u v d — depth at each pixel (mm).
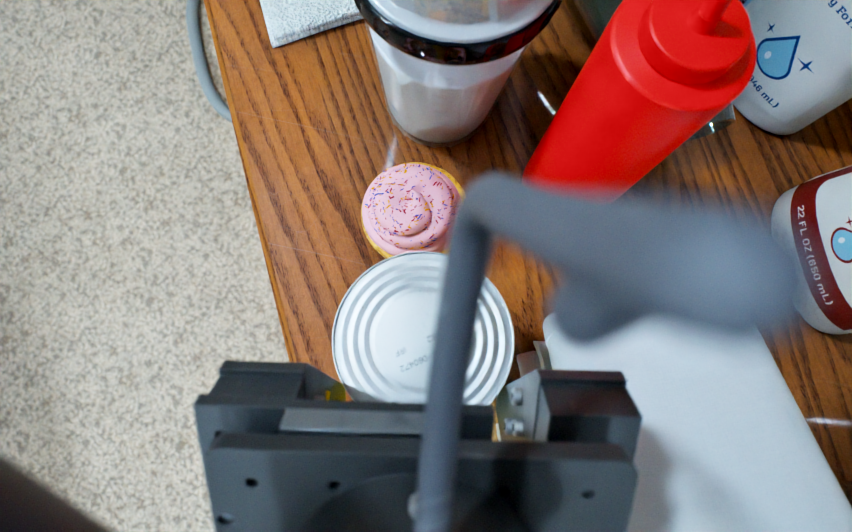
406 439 133
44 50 1250
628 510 133
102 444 1074
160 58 1251
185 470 1068
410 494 124
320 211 351
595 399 155
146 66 1246
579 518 134
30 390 1093
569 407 151
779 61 321
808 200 320
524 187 51
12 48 1250
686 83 198
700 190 359
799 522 200
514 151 362
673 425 242
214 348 1118
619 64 201
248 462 130
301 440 132
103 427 1081
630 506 132
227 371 163
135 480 1062
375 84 370
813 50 300
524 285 343
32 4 1274
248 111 364
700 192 359
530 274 345
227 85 370
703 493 222
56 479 1059
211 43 1261
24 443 1072
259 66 371
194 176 1193
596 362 271
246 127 362
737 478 219
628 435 150
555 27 382
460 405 93
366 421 139
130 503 1053
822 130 370
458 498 125
